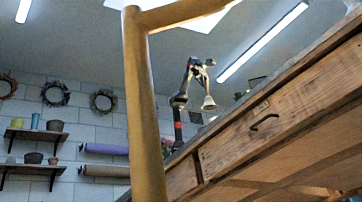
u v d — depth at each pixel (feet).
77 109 12.298
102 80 13.264
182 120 14.193
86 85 13.138
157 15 3.377
